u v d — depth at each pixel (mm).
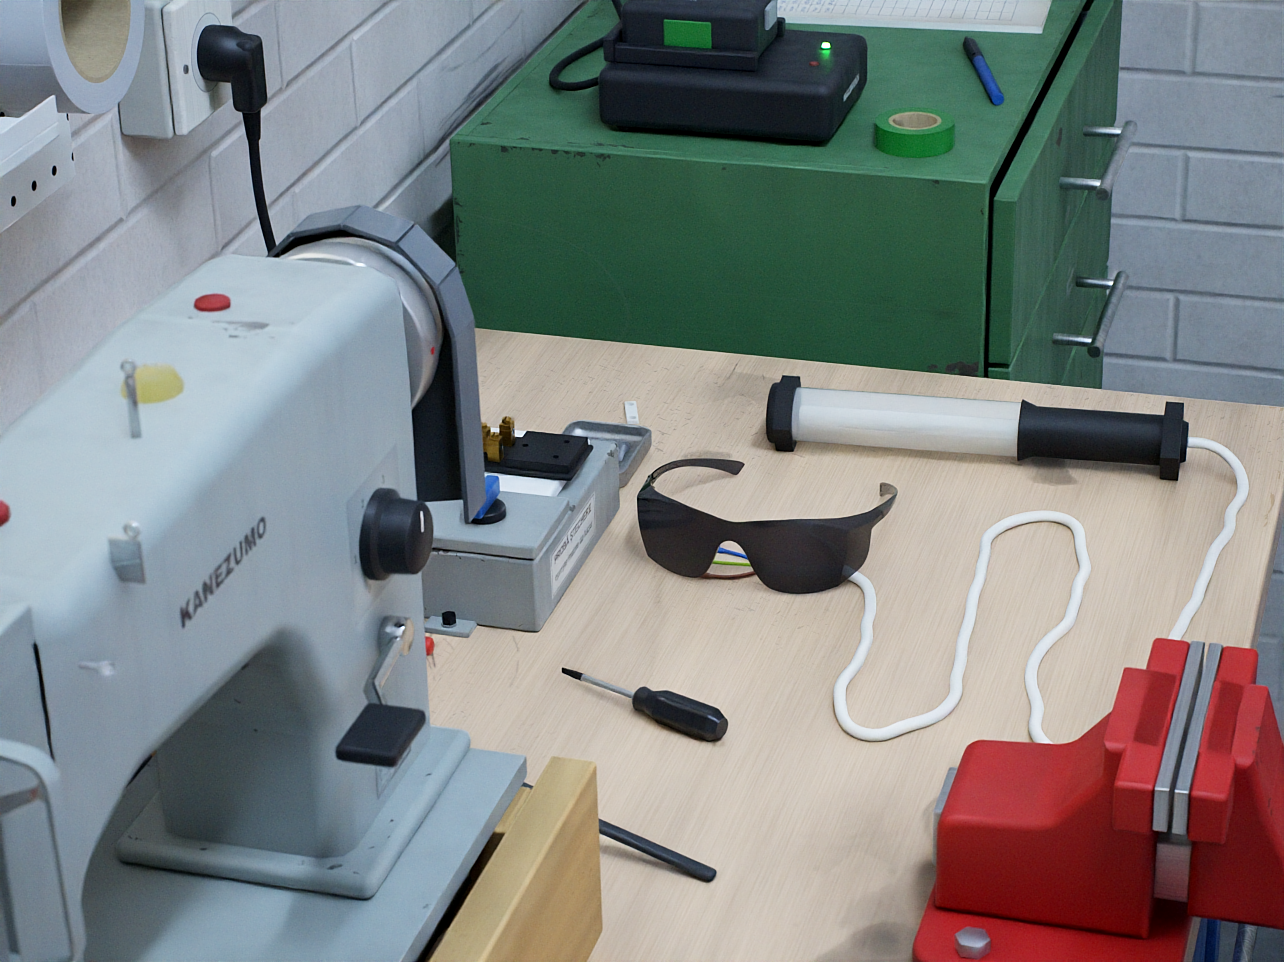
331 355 1207
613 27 2264
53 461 1095
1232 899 1388
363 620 1277
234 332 1196
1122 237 2809
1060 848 1401
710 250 2228
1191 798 1331
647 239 2239
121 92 1574
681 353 2091
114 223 1819
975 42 2405
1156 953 1403
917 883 1485
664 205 2222
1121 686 1415
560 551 1749
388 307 1265
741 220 2209
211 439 1115
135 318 1214
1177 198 2775
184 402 1138
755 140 2231
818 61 2237
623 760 1598
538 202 2252
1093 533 1825
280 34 2039
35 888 996
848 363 2237
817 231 2195
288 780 1280
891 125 2198
